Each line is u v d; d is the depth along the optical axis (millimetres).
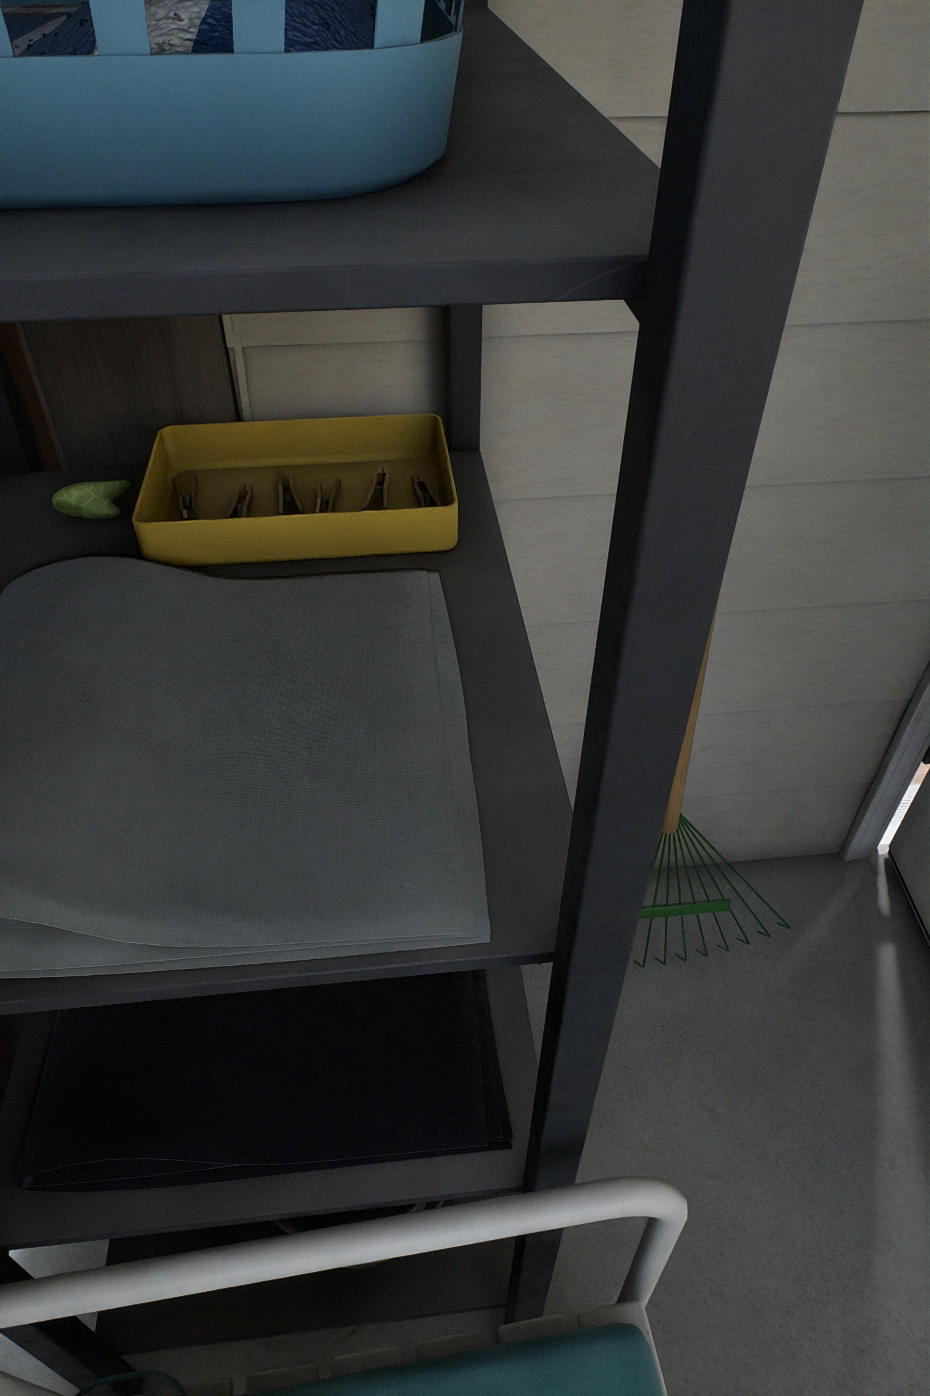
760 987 1333
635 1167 1150
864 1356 1005
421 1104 758
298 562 745
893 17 722
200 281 235
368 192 286
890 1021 1295
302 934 479
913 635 1194
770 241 213
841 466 1001
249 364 859
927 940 1380
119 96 247
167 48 262
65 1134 705
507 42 524
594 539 1036
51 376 842
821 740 1319
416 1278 973
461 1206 545
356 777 562
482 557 751
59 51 265
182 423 886
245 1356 1004
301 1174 724
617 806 352
